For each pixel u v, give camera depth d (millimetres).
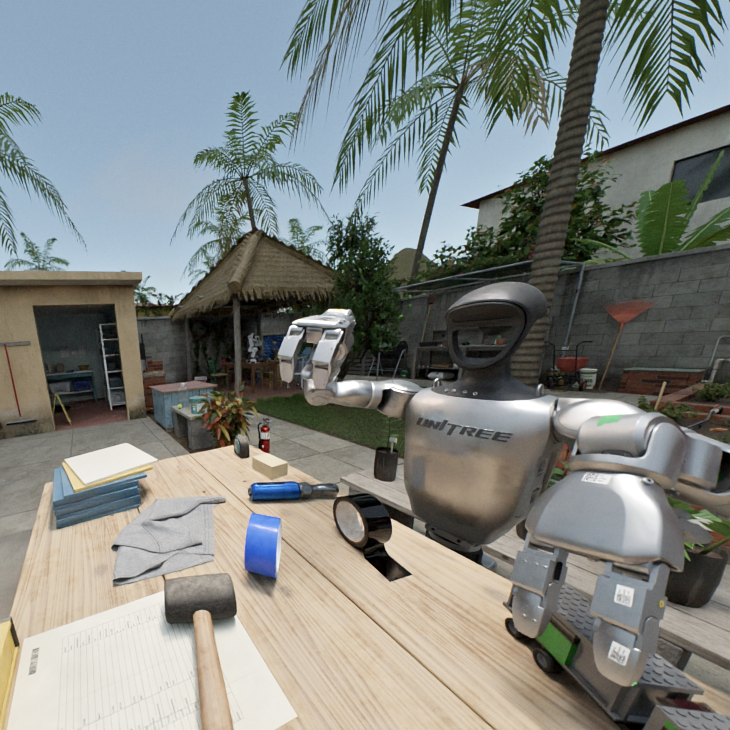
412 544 509
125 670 340
